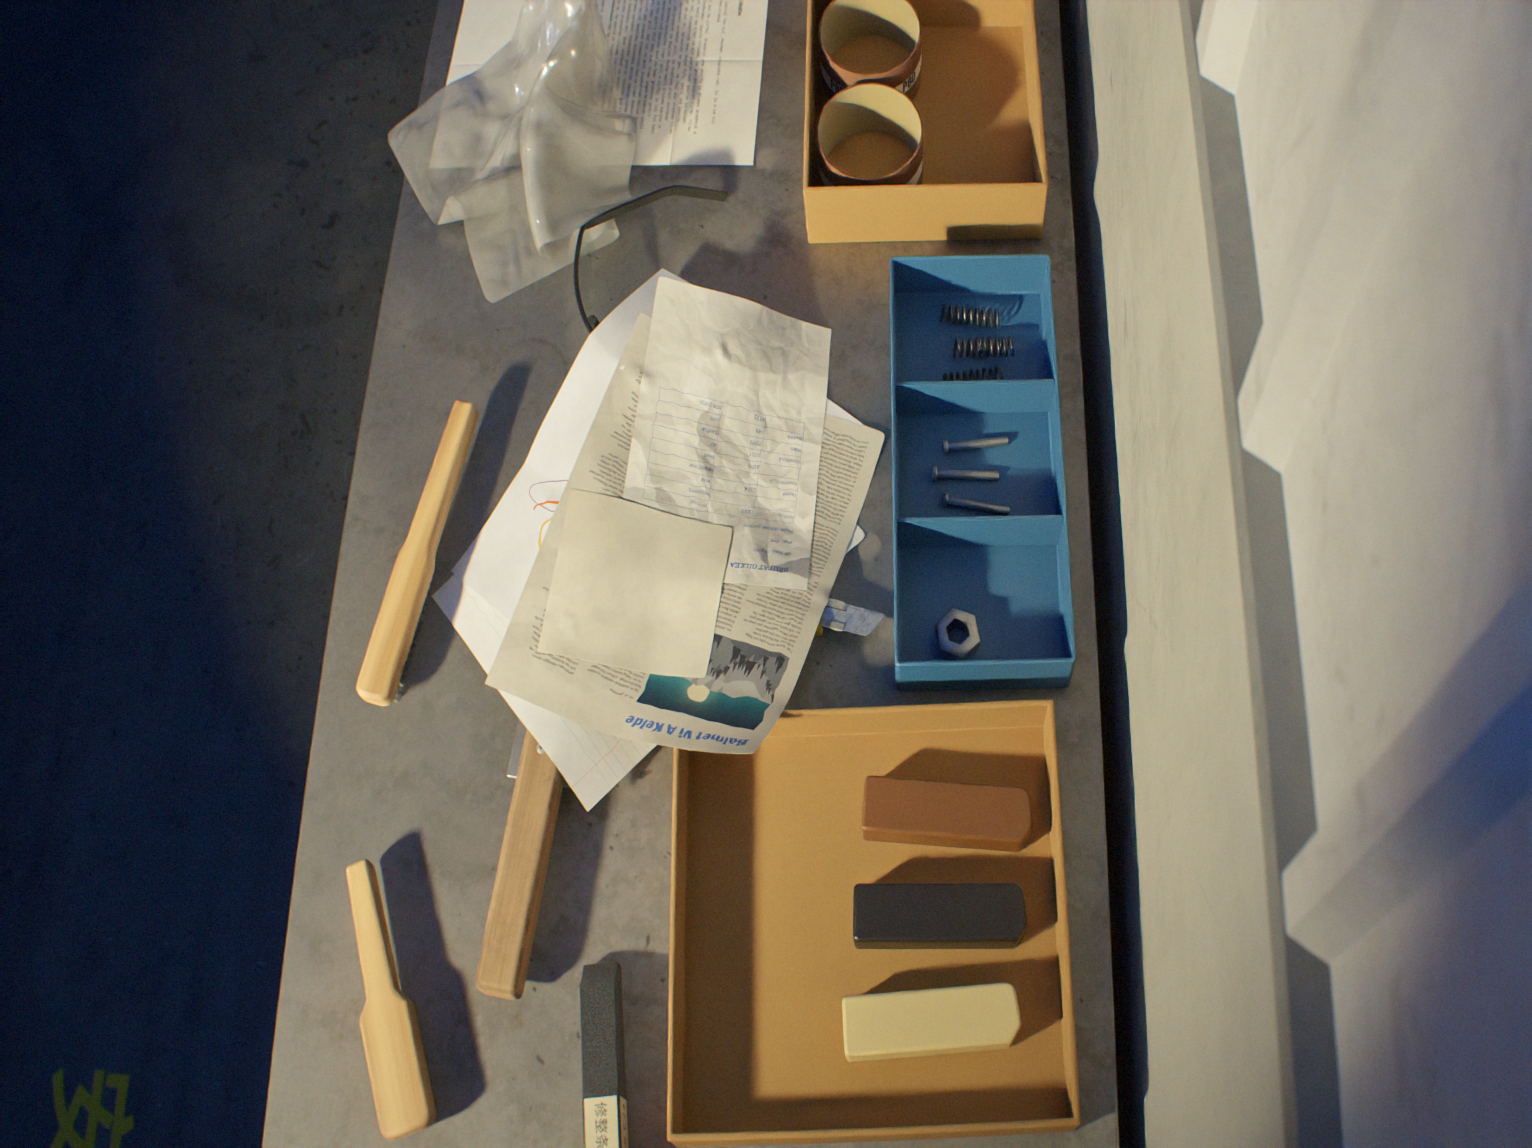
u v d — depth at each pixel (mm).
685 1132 889
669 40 1210
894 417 1024
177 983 1766
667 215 1144
